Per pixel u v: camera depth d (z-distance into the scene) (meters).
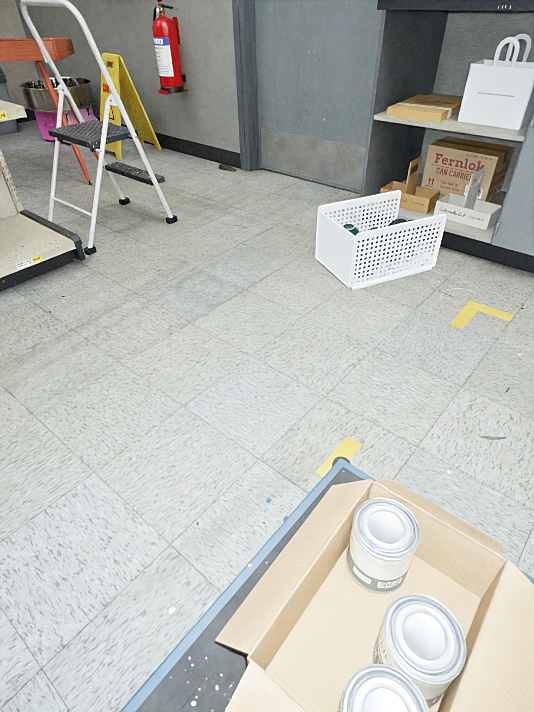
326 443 1.234
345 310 1.731
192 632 0.736
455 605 0.754
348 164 2.612
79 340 1.611
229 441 1.244
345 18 2.236
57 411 1.343
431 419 1.295
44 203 2.629
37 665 0.846
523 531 1.031
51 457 1.213
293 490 1.121
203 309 1.752
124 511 1.085
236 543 1.018
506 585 0.649
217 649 0.714
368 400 1.357
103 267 2.026
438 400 1.353
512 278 1.893
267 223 2.369
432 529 0.750
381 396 1.370
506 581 0.652
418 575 0.792
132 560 0.993
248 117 2.815
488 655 0.588
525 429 1.262
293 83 2.588
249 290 1.855
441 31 2.144
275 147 2.888
